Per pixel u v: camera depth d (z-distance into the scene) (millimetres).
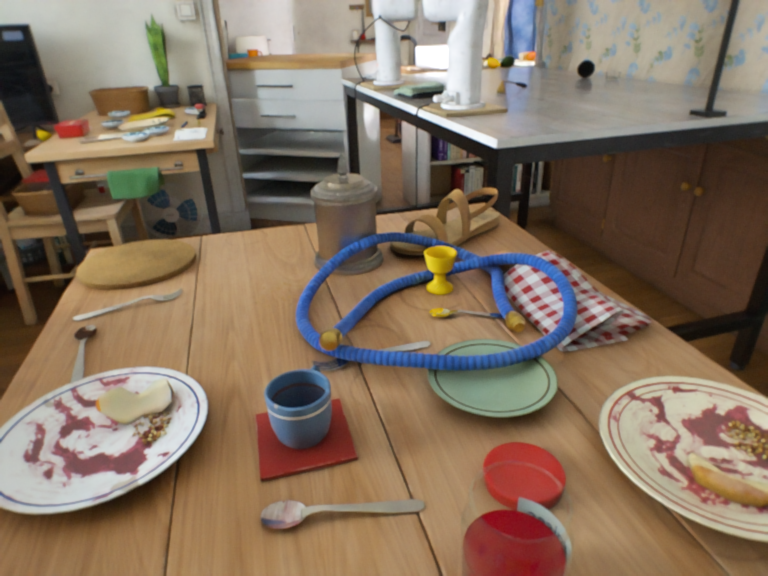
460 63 1424
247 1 3912
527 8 3602
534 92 1824
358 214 817
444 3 1374
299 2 5910
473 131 1253
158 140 1942
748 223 1842
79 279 849
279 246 965
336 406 553
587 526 421
